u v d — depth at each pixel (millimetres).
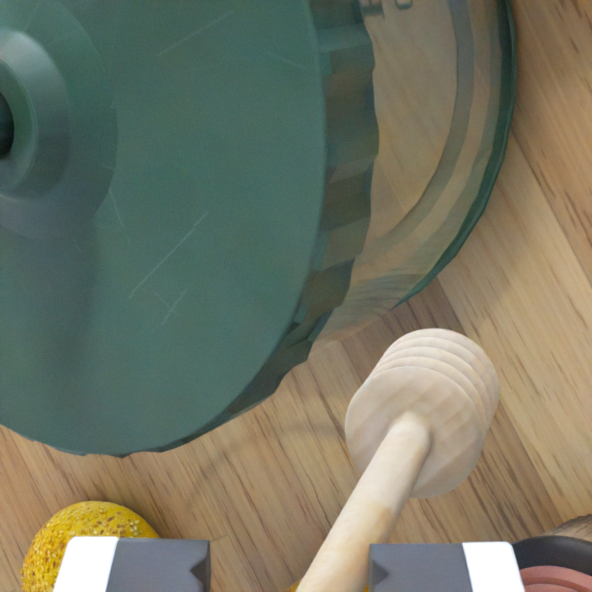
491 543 132
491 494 399
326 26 268
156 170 295
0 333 343
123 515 484
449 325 392
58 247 321
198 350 303
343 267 295
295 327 286
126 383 320
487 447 396
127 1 286
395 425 184
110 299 315
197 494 475
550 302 370
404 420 184
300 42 263
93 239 313
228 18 272
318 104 264
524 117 359
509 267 374
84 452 336
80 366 328
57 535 486
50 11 299
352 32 273
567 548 347
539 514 391
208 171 286
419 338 201
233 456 459
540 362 377
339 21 272
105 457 499
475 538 408
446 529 413
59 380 334
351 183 282
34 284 330
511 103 353
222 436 460
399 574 126
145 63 288
